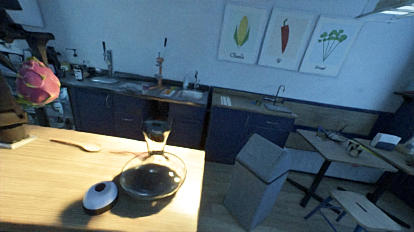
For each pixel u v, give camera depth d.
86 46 2.277
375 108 2.392
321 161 2.247
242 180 1.434
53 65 1.944
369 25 2.010
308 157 2.234
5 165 0.544
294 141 2.314
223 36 2.116
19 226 0.406
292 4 1.958
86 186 0.504
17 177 0.508
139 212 0.452
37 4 2.112
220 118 2.003
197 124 1.963
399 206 2.118
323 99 2.379
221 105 1.916
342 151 1.635
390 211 2.014
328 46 2.099
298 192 2.030
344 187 2.261
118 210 0.449
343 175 2.315
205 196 1.766
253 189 1.344
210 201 1.717
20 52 2.369
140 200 0.485
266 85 2.345
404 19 1.980
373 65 2.175
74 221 0.412
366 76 2.230
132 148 0.707
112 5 2.067
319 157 2.223
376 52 2.116
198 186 0.566
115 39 2.218
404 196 2.213
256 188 1.317
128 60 2.317
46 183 0.499
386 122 2.462
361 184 2.384
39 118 2.088
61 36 2.249
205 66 2.290
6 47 2.355
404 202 2.198
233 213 1.590
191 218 0.457
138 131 2.049
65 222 0.409
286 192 1.999
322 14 1.984
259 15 2.005
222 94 2.372
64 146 0.658
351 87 2.294
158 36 2.172
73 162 0.586
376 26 2.012
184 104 1.873
